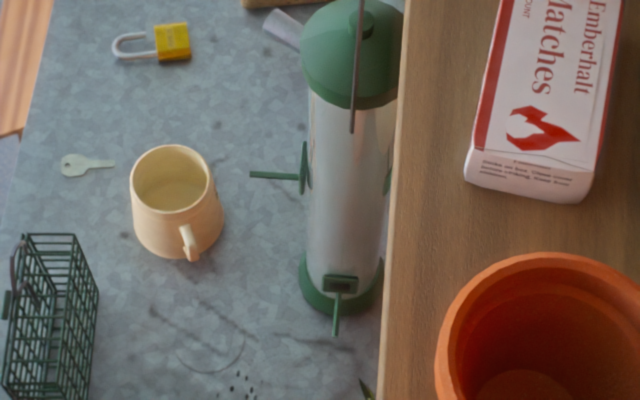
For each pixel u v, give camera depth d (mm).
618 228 604
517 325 531
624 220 606
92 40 1206
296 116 1169
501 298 510
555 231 603
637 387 501
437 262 594
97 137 1155
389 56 727
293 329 1067
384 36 728
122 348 1057
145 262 1095
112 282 1086
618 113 635
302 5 1230
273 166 1143
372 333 1066
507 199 611
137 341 1060
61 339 924
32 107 1169
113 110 1169
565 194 598
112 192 1128
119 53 1186
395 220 605
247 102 1176
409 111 634
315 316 1073
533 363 559
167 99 1176
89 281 1043
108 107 1171
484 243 599
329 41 729
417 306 583
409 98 638
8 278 1087
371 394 769
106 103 1173
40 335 1038
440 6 666
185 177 1122
